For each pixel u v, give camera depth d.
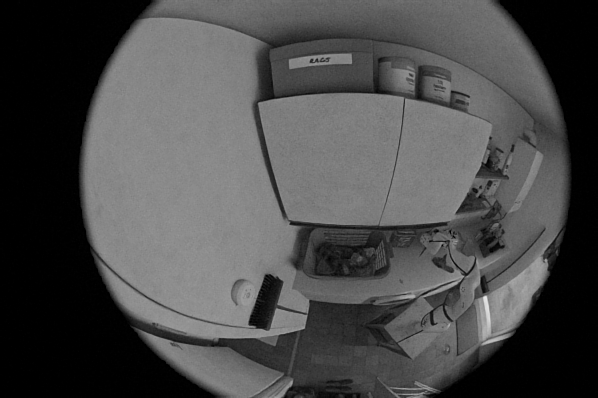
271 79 0.550
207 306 0.183
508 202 0.547
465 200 0.800
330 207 0.657
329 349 0.755
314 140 0.487
